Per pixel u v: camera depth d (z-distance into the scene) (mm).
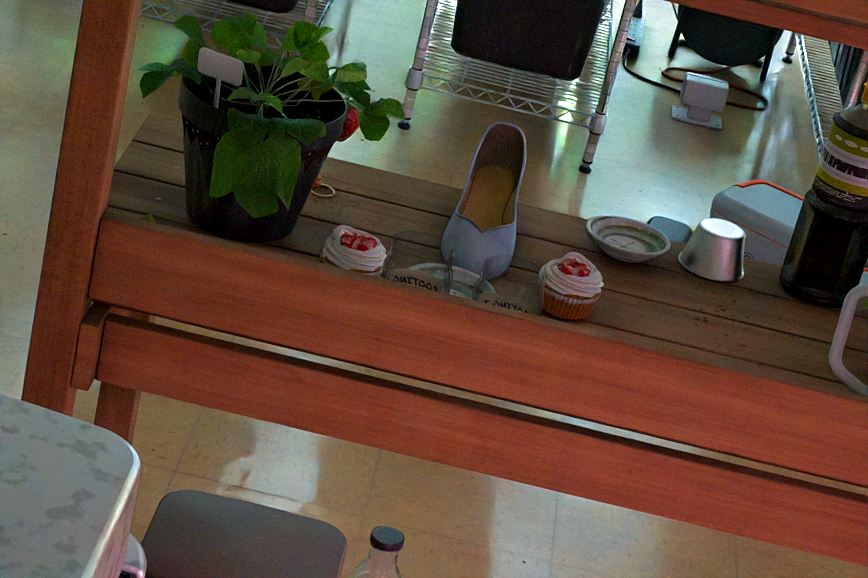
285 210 2138
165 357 1987
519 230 2328
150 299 1953
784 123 5507
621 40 4729
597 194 4767
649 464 1985
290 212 2146
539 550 3342
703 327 2203
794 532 2000
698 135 5276
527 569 3284
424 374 1958
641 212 4728
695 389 1938
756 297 2305
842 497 1981
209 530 2327
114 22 1831
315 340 1955
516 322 1927
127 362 1994
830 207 2273
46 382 1986
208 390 1998
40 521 1380
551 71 4965
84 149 1883
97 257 1941
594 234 2299
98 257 1941
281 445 3460
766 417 1942
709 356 2143
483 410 1980
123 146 4423
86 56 1846
